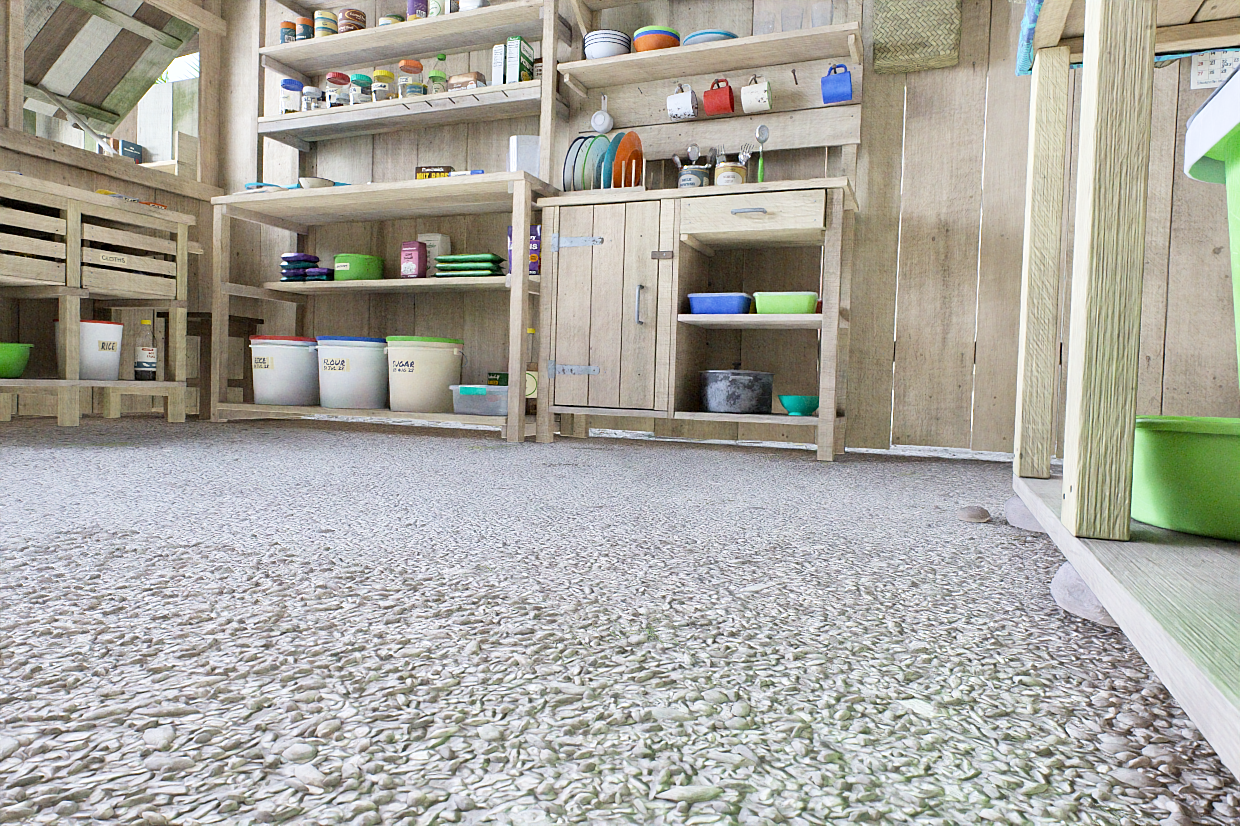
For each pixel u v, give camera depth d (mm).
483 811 385
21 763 417
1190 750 476
